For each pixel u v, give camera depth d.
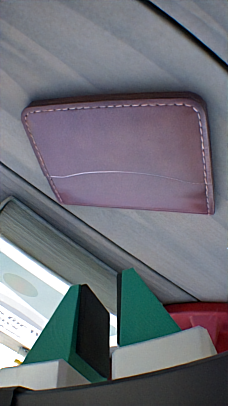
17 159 0.228
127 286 0.094
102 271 0.278
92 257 0.275
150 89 0.163
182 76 0.153
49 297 0.278
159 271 0.264
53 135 0.191
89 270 0.272
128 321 0.083
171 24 0.138
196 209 0.199
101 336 0.098
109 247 0.263
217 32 0.133
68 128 0.185
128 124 0.171
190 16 0.132
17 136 0.213
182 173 0.181
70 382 0.074
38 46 0.164
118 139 0.179
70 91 0.178
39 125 0.190
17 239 0.247
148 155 0.180
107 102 0.167
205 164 0.173
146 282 0.281
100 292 0.268
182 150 0.171
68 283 0.252
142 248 0.251
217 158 0.178
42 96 0.186
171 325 0.076
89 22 0.147
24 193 0.251
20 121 0.204
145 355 0.069
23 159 0.226
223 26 0.130
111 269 0.280
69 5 0.143
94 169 0.199
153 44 0.146
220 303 0.267
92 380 0.086
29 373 0.076
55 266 0.256
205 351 0.064
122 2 0.136
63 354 0.082
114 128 0.175
